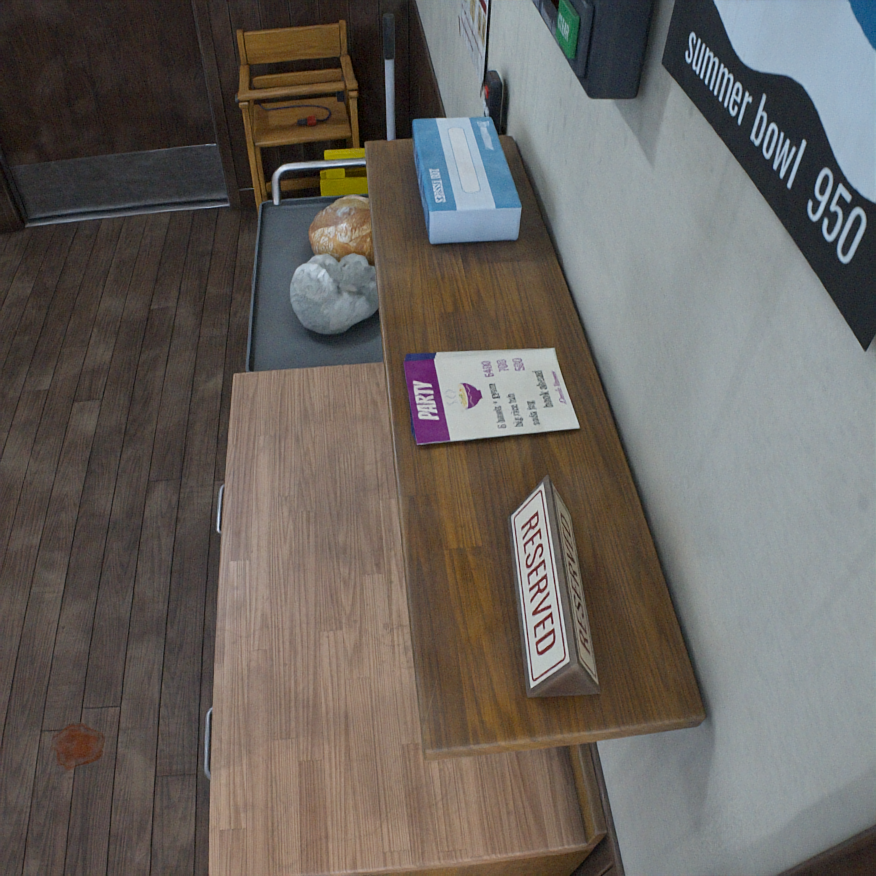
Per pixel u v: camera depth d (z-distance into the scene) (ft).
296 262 5.427
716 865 1.796
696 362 1.767
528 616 1.903
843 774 1.239
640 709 1.798
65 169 9.716
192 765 5.715
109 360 8.466
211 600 6.624
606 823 2.732
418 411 2.361
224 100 9.132
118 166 9.813
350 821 2.920
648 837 2.324
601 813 2.767
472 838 2.888
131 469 7.504
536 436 2.326
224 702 3.215
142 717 5.939
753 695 1.581
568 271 2.813
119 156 9.703
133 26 8.416
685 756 1.988
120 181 9.991
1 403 8.043
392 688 3.277
